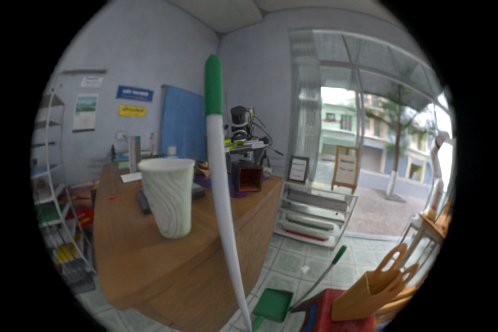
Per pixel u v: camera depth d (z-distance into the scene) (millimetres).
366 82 1539
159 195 118
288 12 916
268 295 568
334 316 133
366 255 694
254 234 317
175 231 139
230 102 1781
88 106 464
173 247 126
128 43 519
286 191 1413
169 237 138
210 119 140
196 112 1728
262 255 523
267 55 1342
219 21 1219
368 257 654
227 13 1022
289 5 780
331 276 628
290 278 710
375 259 575
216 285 178
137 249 100
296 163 1195
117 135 860
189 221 162
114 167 424
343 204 898
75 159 439
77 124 397
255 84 1526
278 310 431
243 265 296
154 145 952
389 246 616
